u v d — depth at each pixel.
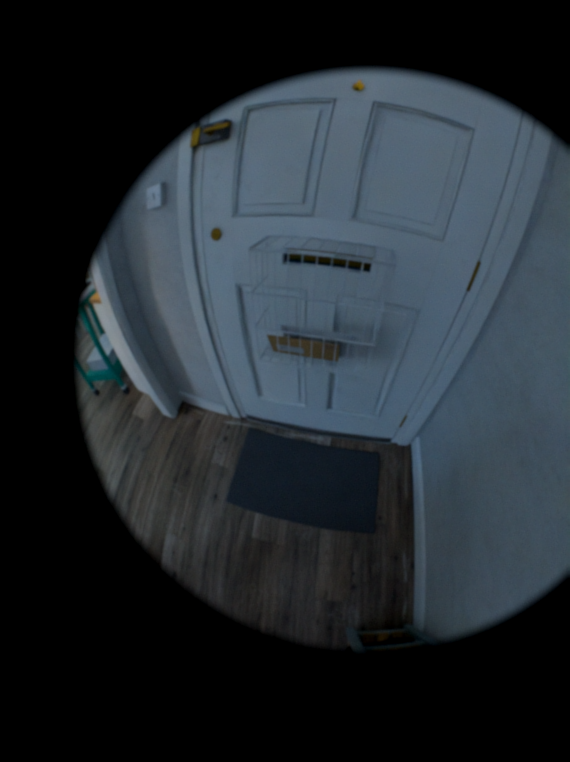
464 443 0.758
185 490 0.776
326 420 1.147
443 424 0.969
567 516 0.244
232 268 0.601
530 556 0.278
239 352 0.848
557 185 0.320
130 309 0.602
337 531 0.865
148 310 0.683
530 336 0.506
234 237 0.531
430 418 1.102
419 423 1.109
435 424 1.054
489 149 0.334
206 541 0.632
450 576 0.514
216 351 0.847
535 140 0.261
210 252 0.554
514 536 0.361
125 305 0.563
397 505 1.011
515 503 0.413
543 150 0.274
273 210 0.498
